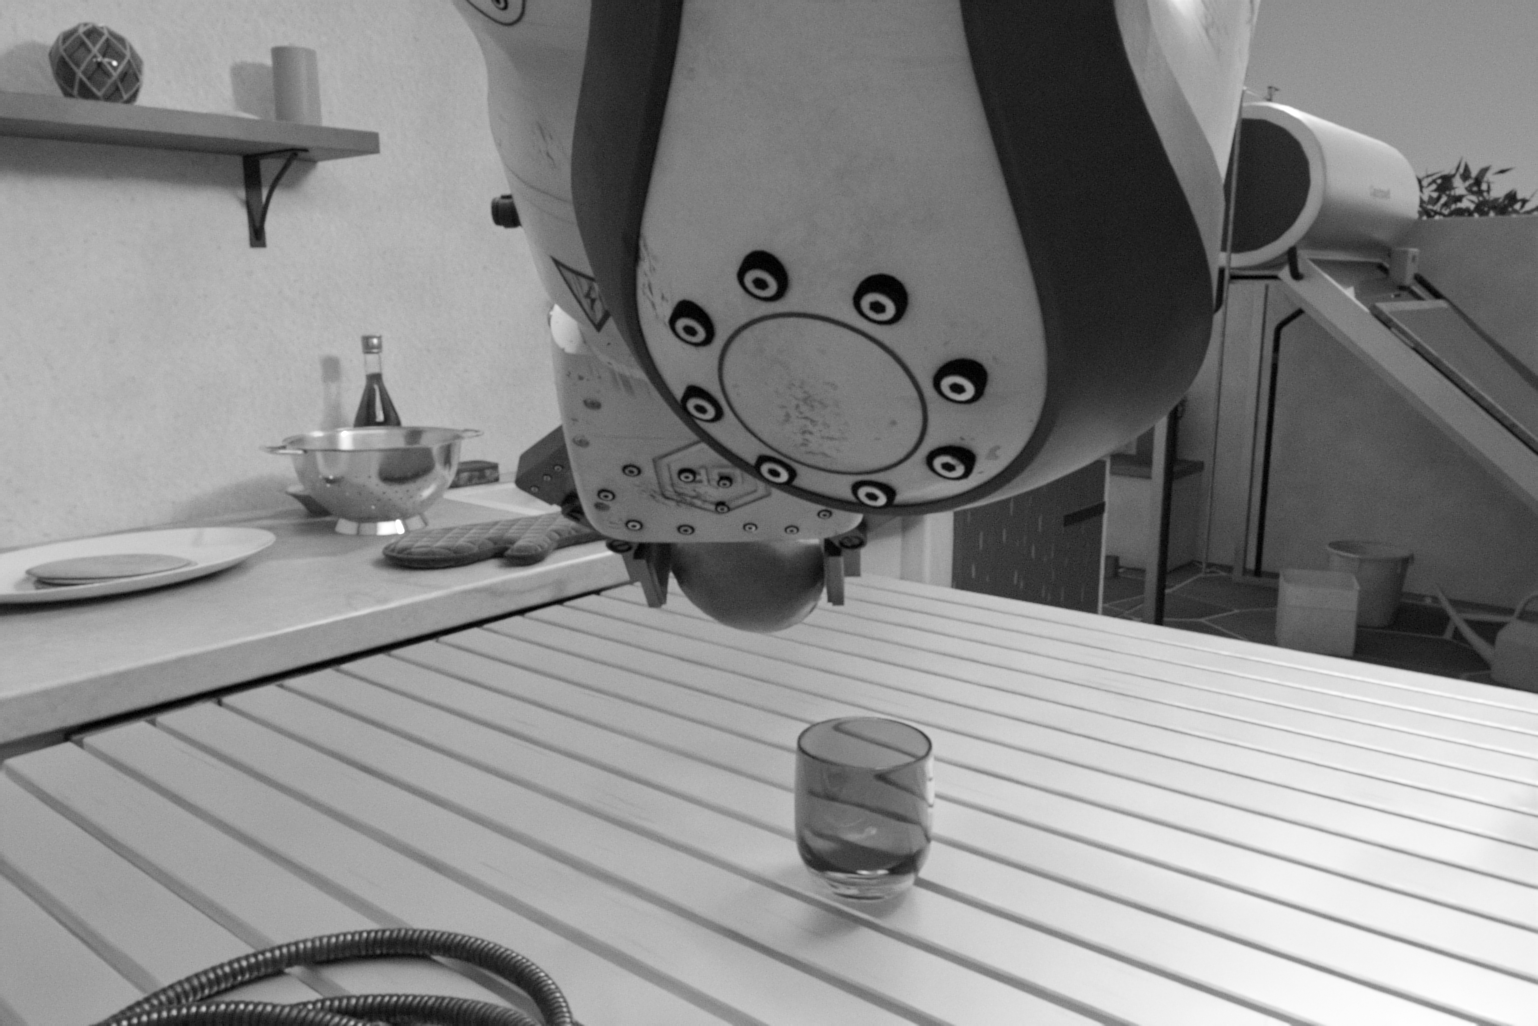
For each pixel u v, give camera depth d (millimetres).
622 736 876
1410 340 3354
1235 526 4977
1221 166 170
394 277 1842
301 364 1742
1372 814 743
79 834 721
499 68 261
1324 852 694
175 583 1285
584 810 764
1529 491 3225
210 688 1068
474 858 690
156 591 1252
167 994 538
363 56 1757
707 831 723
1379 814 743
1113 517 4977
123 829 728
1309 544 4789
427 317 1897
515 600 1326
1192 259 149
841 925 616
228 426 1670
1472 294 4282
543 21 234
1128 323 150
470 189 1929
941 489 175
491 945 576
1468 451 3325
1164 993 556
